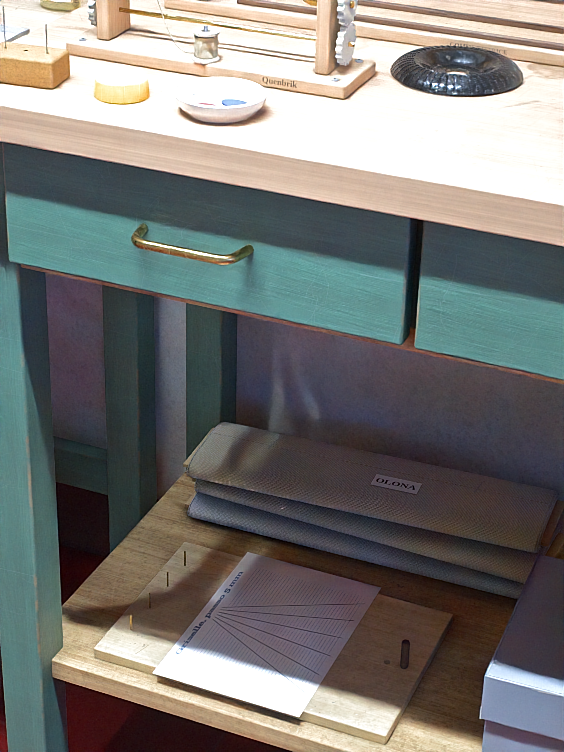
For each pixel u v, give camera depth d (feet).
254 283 4.086
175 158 3.974
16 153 4.202
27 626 5.039
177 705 5.023
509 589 5.450
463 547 5.464
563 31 4.622
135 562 5.636
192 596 5.406
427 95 4.248
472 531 5.421
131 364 6.135
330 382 6.073
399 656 5.156
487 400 5.839
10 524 4.876
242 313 4.228
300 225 3.961
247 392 6.245
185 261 4.140
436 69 4.407
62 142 4.085
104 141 4.034
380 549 5.609
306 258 3.995
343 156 3.845
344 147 3.897
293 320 4.088
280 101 4.177
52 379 6.603
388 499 5.537
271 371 6.157
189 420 6.142
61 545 6.983
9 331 4.550
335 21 4.213
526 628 4.760
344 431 6.145
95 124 4.022
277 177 3.884
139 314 6.044
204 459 5.733
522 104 4.205
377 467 5.701
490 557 5.423
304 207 3.934
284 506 5.682
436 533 5.523
